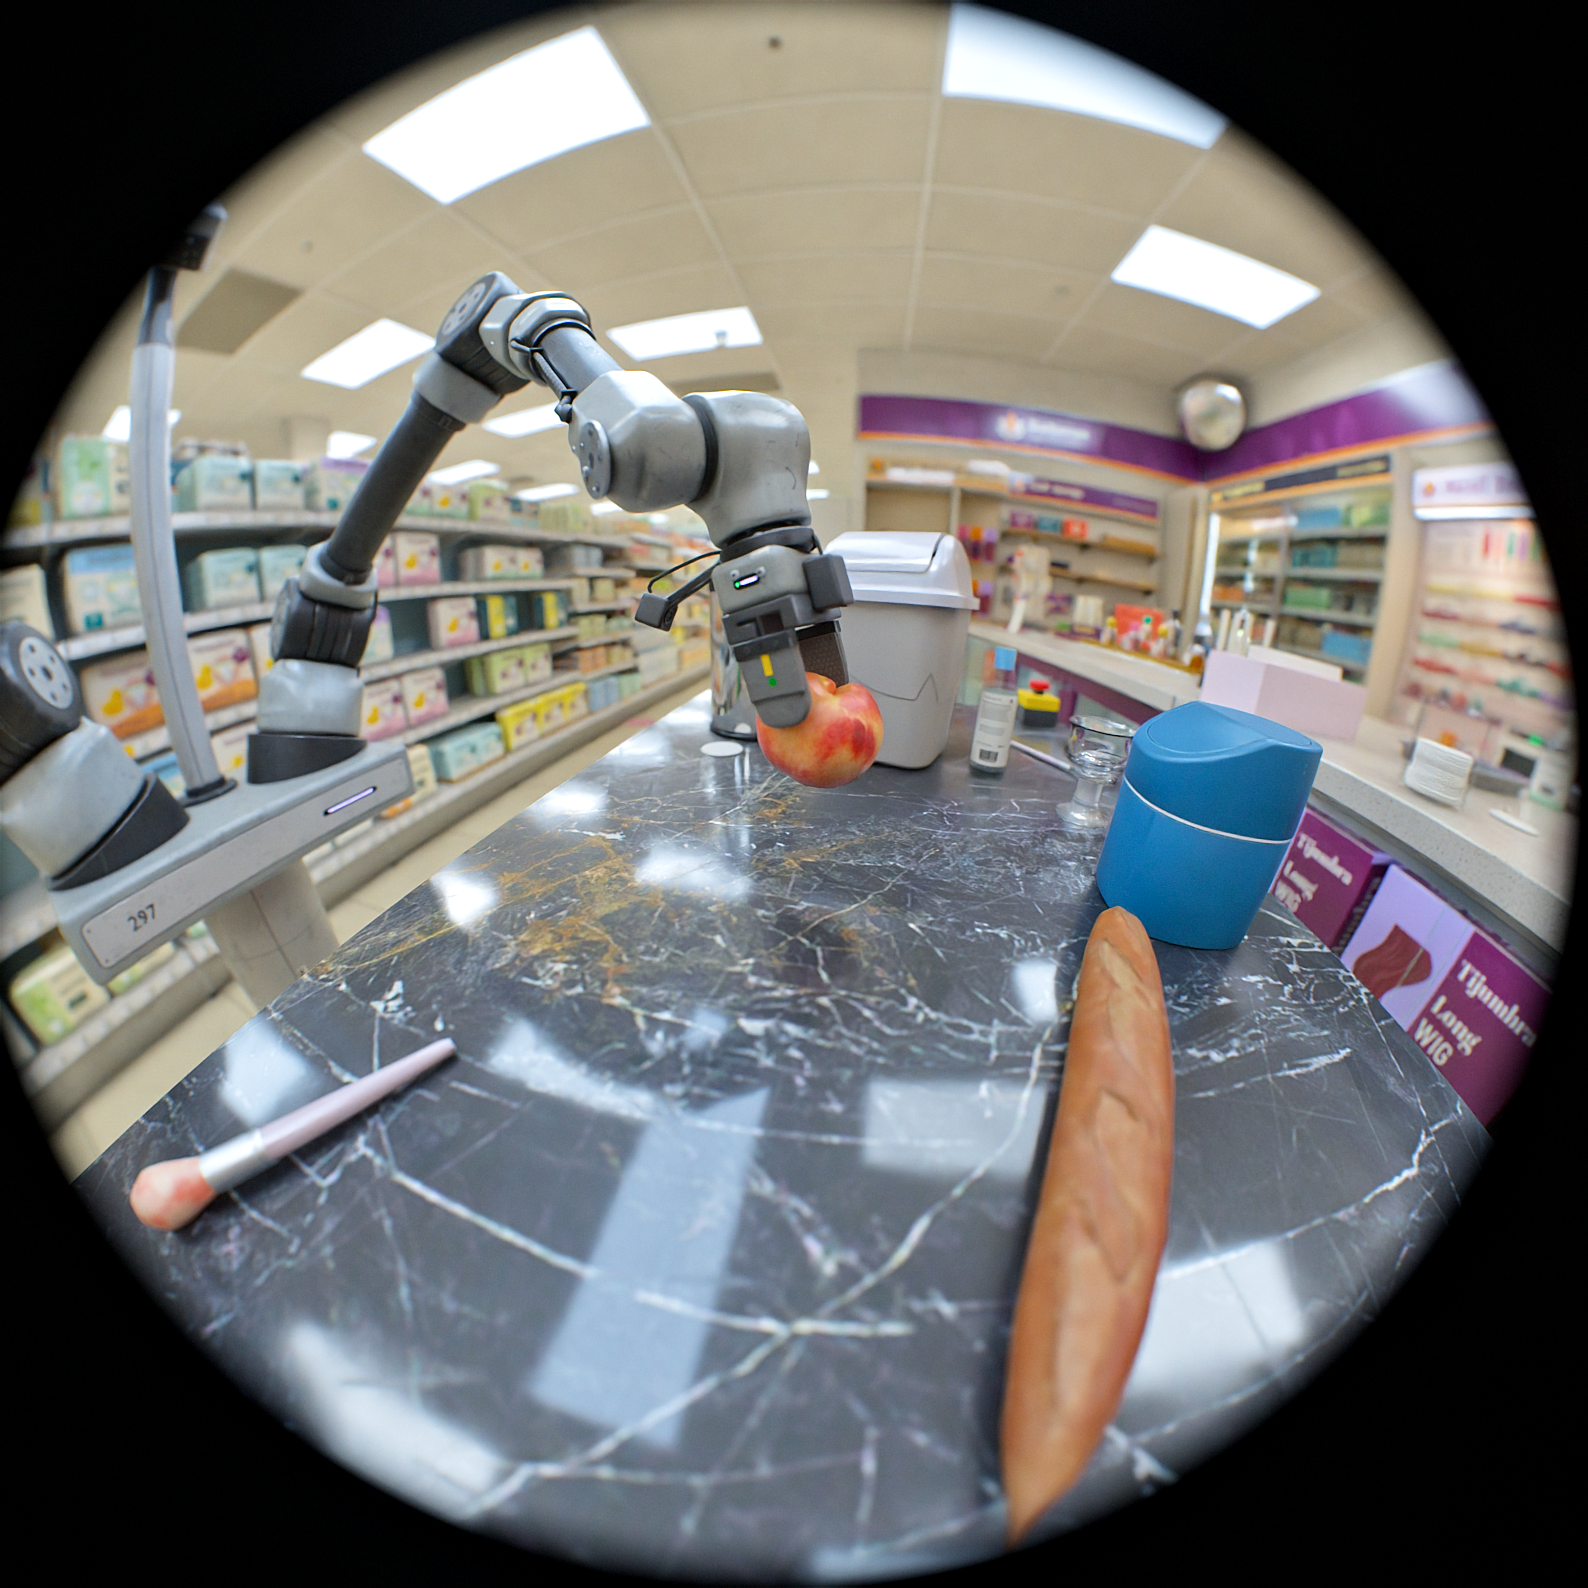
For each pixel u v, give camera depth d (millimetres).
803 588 298
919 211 1493
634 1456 60
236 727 1044
